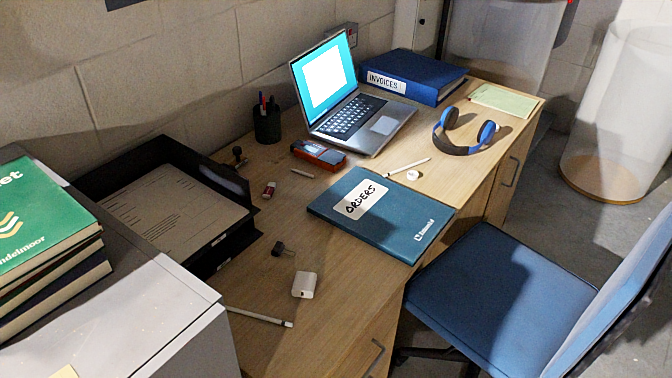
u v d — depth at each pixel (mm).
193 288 611
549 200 2354
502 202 1751
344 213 1123
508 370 1128
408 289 1321
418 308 1276
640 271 811
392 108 1529
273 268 1004
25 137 888
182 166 1154
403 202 1160
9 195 620
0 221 580
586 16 2464
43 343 539
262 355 842
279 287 964
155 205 1035
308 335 877
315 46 1391
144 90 1073
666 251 883
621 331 856
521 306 1265
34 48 837
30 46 830
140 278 621
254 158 1320
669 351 1677
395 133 1423
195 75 1180
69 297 588
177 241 950
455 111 1424
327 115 1472
